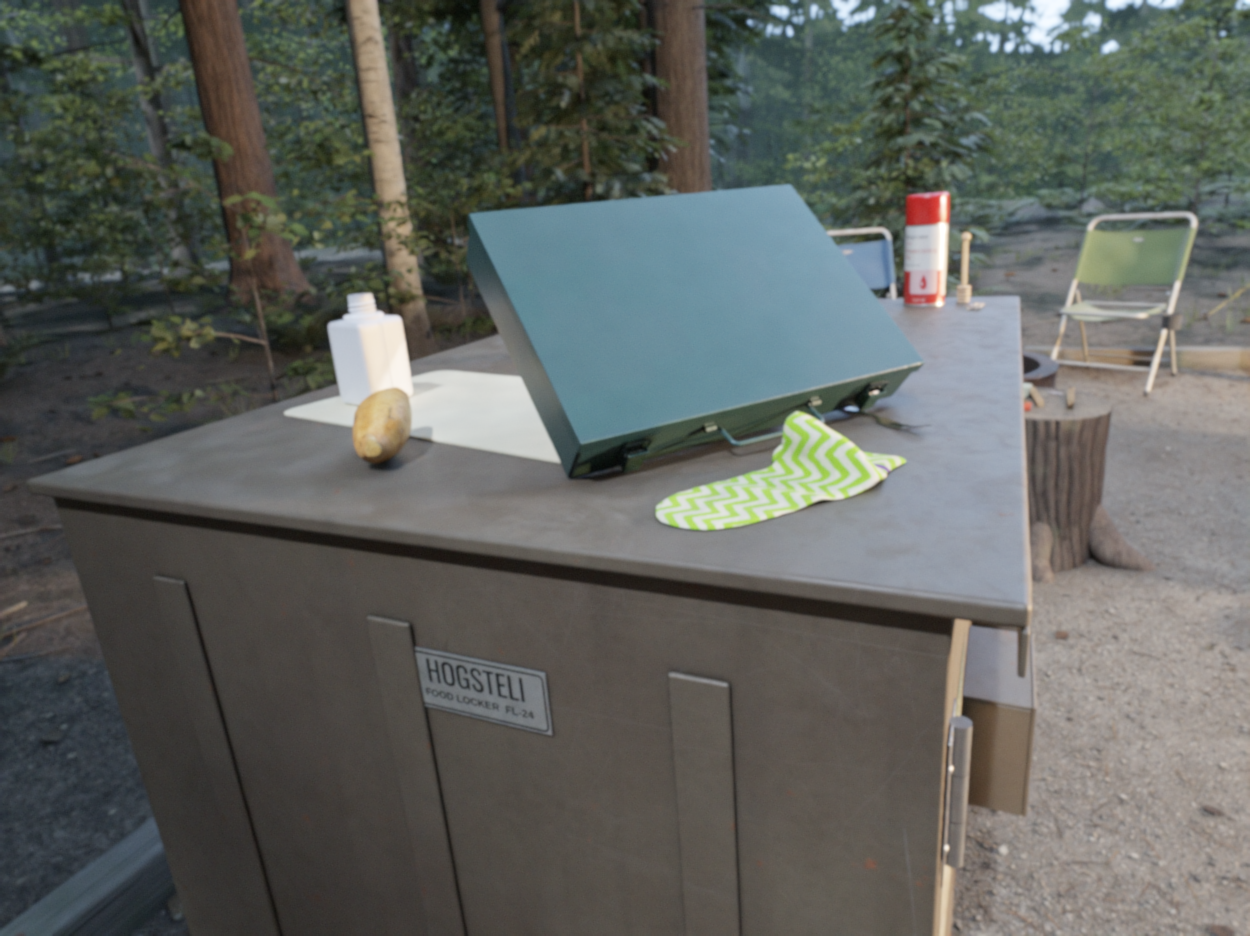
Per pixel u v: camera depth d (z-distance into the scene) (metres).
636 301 0.652
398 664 0.586
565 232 0.676
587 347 0.609
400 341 0.889
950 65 6.763
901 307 1.314
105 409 3.498
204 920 0.852
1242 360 4.530
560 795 0.565
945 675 0.417
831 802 0.471
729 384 0.627
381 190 5.192
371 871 0.693
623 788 0.537
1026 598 0.383
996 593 0.389
